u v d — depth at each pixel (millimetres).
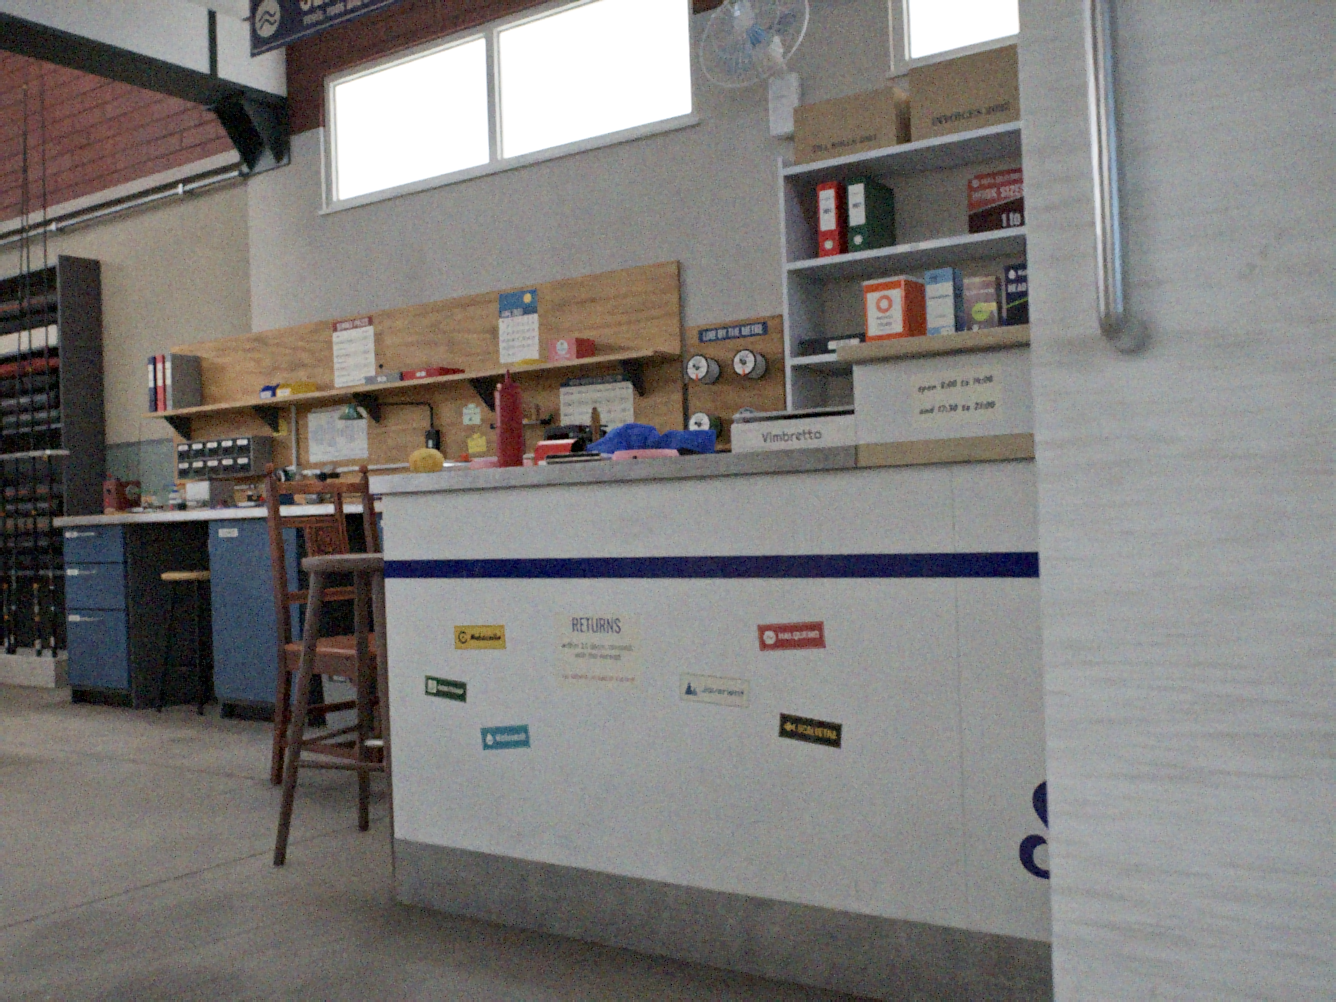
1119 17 865
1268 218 818
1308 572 808
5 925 2646
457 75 5586
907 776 2067
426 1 5590
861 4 4413
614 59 5102
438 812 2664
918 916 2059
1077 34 881
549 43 5290
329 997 2191
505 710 2554
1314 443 805
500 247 5367
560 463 2521
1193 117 841
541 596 2496
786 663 2190
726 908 2262
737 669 2246
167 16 5585
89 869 3073
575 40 5213
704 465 2247
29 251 7448
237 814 3621
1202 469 842
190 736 5013
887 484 2079
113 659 5871
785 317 4275
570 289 5133
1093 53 817
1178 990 854
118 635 5844
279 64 6093
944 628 2027
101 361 7022
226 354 6381
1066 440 890
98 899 2818
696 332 4794
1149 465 860
